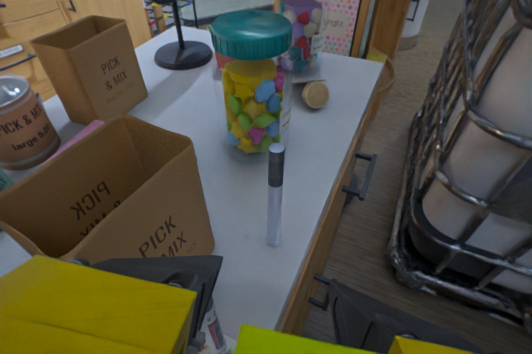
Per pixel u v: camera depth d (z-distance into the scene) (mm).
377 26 1501
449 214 945
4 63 1311
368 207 1499
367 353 54
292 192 395
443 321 1121
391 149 1800
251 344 50
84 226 265
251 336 52
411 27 2617
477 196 848
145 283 76
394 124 1970
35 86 1446
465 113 827
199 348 98
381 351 82
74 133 486
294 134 481
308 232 352
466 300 1173
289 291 305
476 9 1091
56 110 532
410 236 1266
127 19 1806
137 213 204
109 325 61
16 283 66
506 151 735
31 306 61
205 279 96
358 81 593
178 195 239
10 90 431
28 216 217
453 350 76
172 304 71
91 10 1584
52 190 226
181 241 268
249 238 347
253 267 322
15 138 397
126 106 517
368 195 1553
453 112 1039
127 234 203
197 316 96
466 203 883
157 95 563
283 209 376
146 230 219
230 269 321
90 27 498
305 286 435
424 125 1409
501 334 1090
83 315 62
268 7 3441
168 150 259
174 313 68
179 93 568
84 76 428
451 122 1024
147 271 91
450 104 1038
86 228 267
